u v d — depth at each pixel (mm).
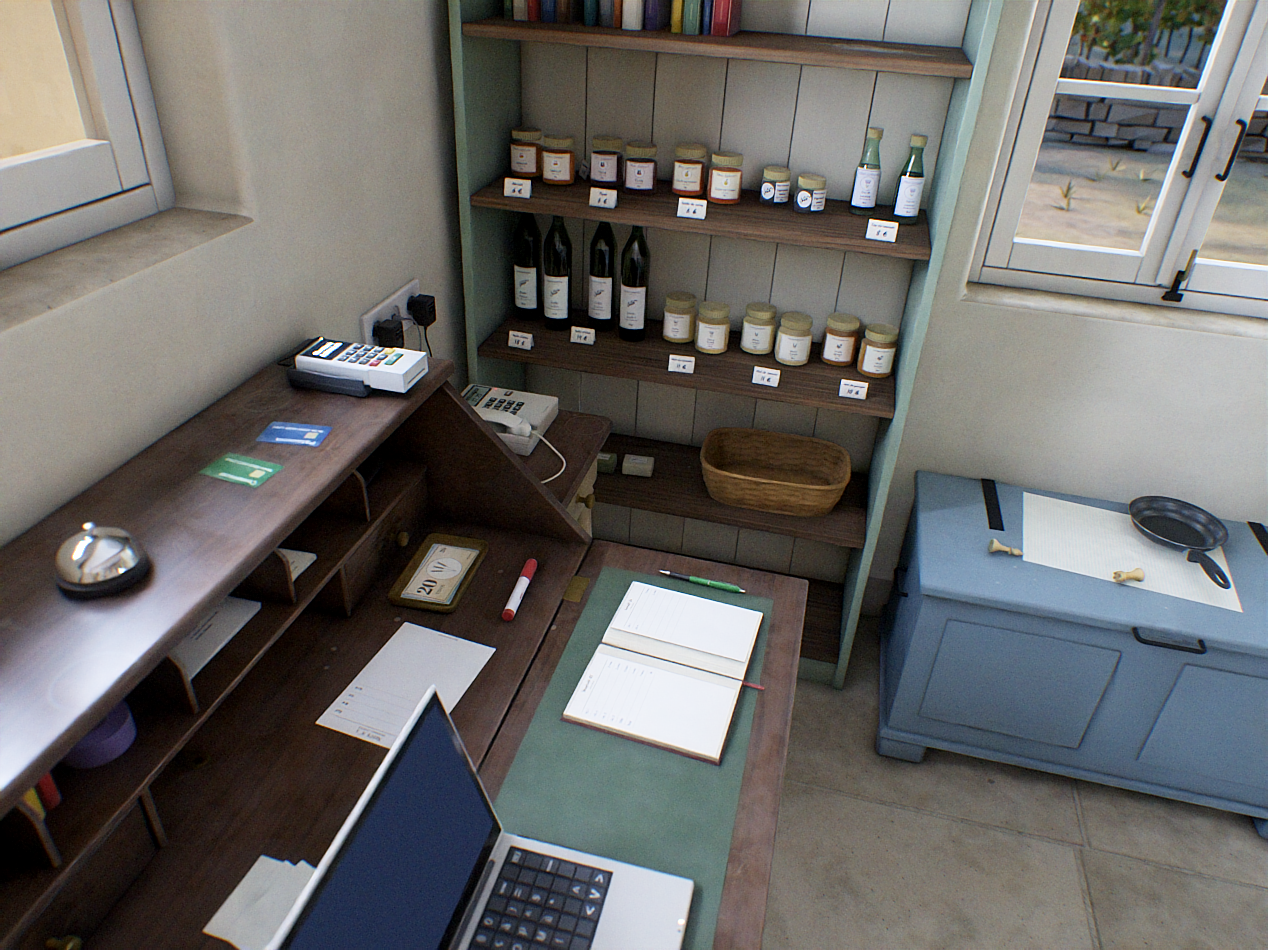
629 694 1191
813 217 1834
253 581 1166
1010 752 2001
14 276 1028
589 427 1850
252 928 902
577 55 1949
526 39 1660
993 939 1722
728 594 1401
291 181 1350
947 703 1966
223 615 1140
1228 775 1884
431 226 1836
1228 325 1963
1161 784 1946
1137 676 1822
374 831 789
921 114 1848
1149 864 1885
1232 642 1715
